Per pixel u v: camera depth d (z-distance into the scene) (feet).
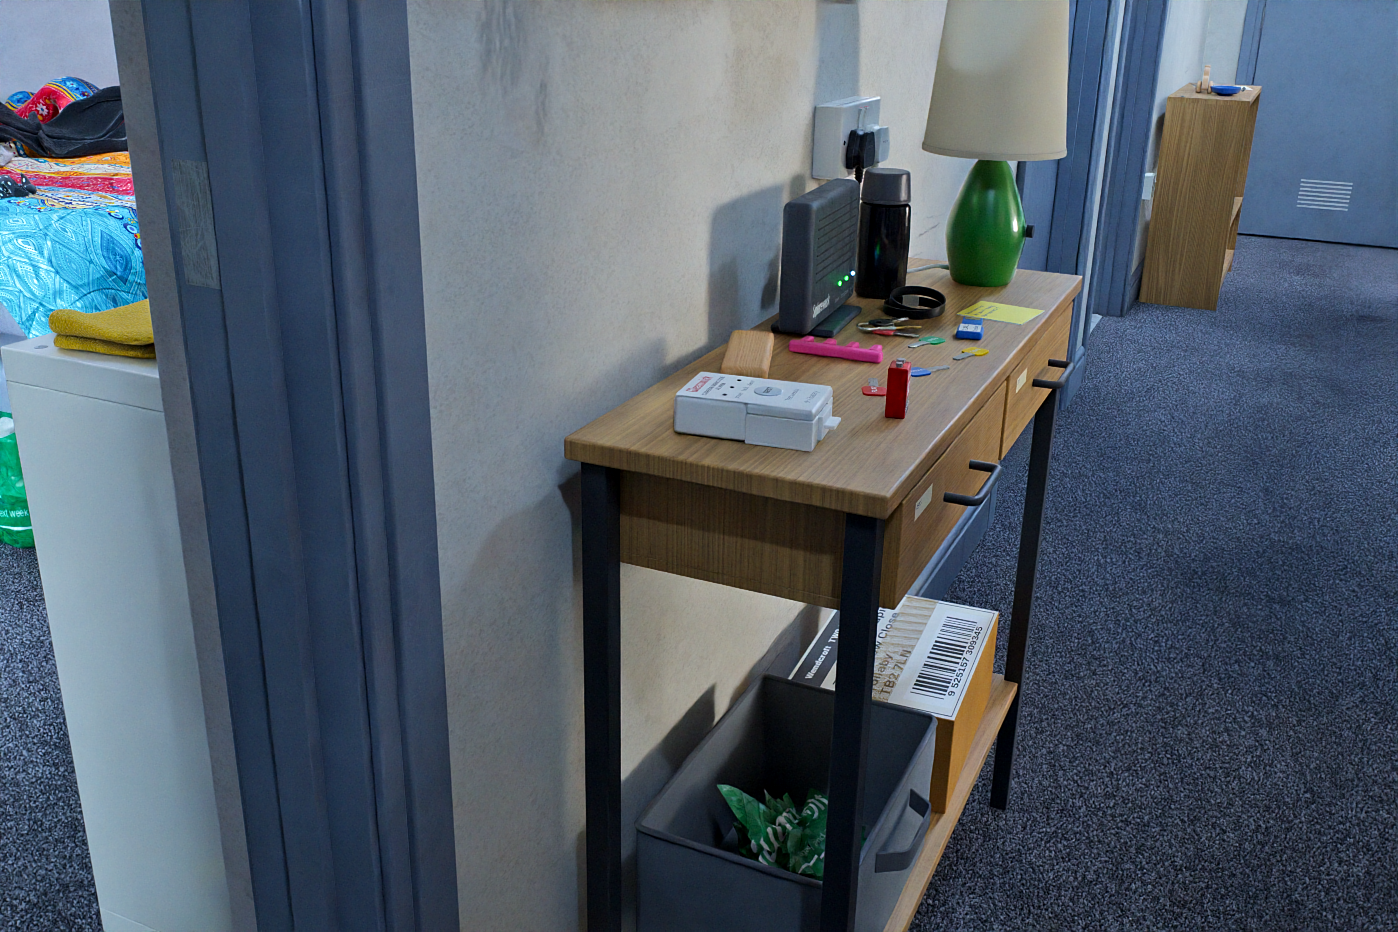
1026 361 4.575
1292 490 10.383
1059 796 6.438
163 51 2.588
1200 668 7.670
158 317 3.353
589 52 3.388
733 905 4.026
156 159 3.186
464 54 2.899
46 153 10.752
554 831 3.959
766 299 4.840
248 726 3.135
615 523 3.580
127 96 3.161
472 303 3.090
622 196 3.683
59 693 7.149
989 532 9.467
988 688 5.860
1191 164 15.547
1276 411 12.283
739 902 4.013
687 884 4.070
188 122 2.619
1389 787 6.566
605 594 3.610
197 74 2.571
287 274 2.636
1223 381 13.152
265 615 2.927
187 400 3.405
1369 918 5.649
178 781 4.841
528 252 3.279
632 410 3.680
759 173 4.576
